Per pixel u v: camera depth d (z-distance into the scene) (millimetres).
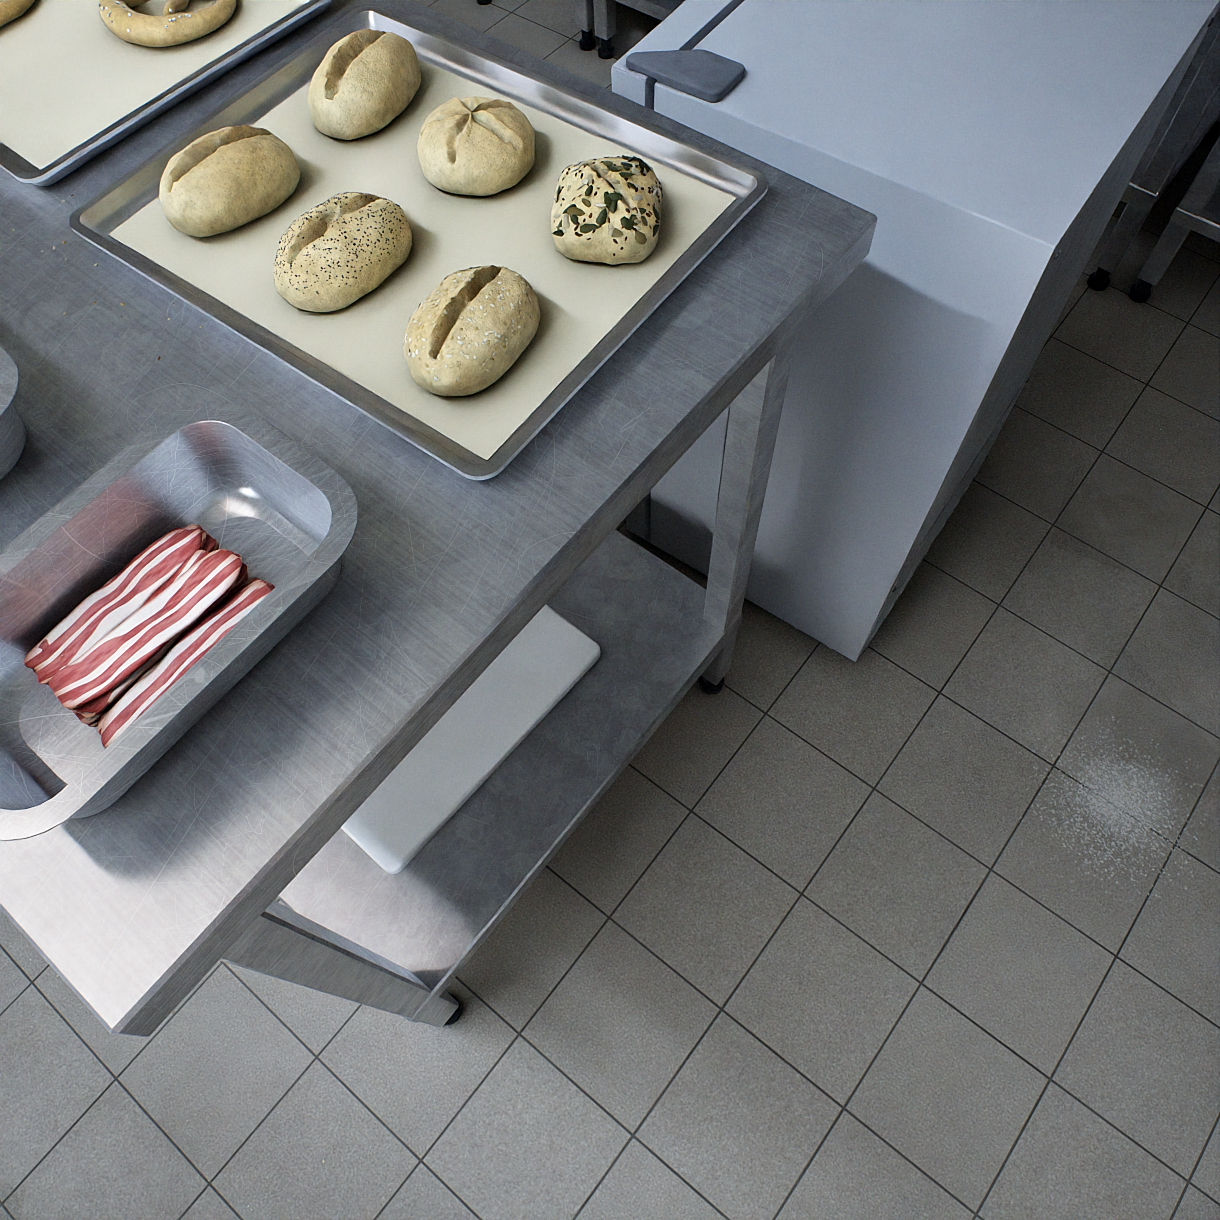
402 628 574
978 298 848
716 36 912
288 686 559
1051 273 863
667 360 664
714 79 864
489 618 575
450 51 819
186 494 598
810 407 1103
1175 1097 1223
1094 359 1801
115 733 522
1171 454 1693
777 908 1356
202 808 526
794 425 1146
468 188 728
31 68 852
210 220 712
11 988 1339
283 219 741
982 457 1547
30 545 534
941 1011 1284
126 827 523
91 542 560
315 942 710
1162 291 1876
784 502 1286
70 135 803
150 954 491
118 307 709
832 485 1192
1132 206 1710
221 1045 1296
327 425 649
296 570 520
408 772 1200
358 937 1126
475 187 727
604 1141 1227
